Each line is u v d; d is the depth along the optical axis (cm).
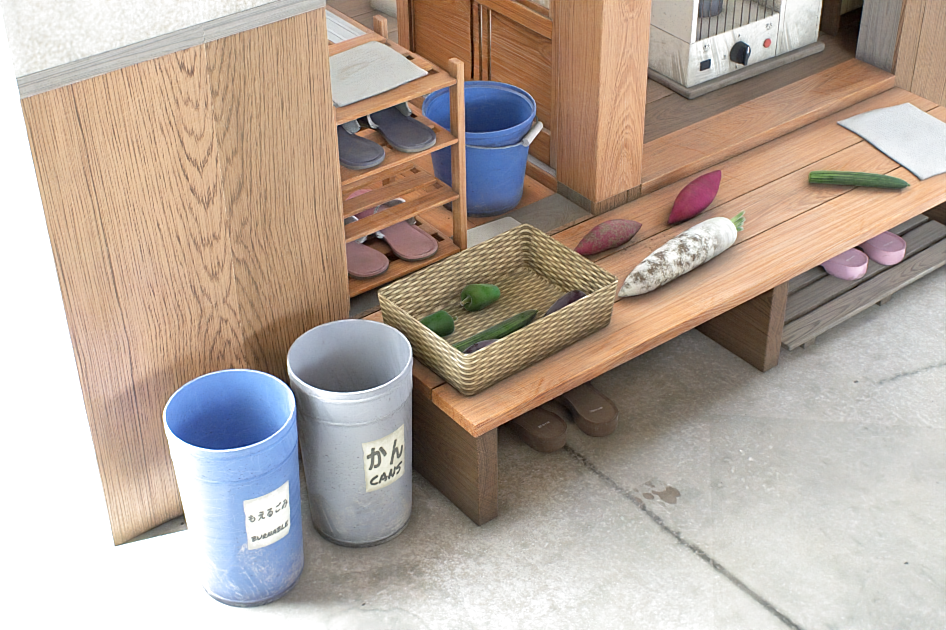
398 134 270.7
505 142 290.4
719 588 251.4
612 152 295.2
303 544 261.8
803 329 306.6
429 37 333.5
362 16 377.0
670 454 280.0
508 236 279.0
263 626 246.0
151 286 240.5
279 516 240.4
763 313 293.2
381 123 274.4
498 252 278.9
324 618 247.3
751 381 298.0
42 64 210.6
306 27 236.1
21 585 254.6
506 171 295.6
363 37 280.3
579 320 262.6
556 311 256.7
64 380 247.5
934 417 287.8
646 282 275.1
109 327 239.1
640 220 299.8
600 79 283.4
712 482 273.4
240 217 245.5
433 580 254.1
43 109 214.0
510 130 288.7
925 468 275.6
